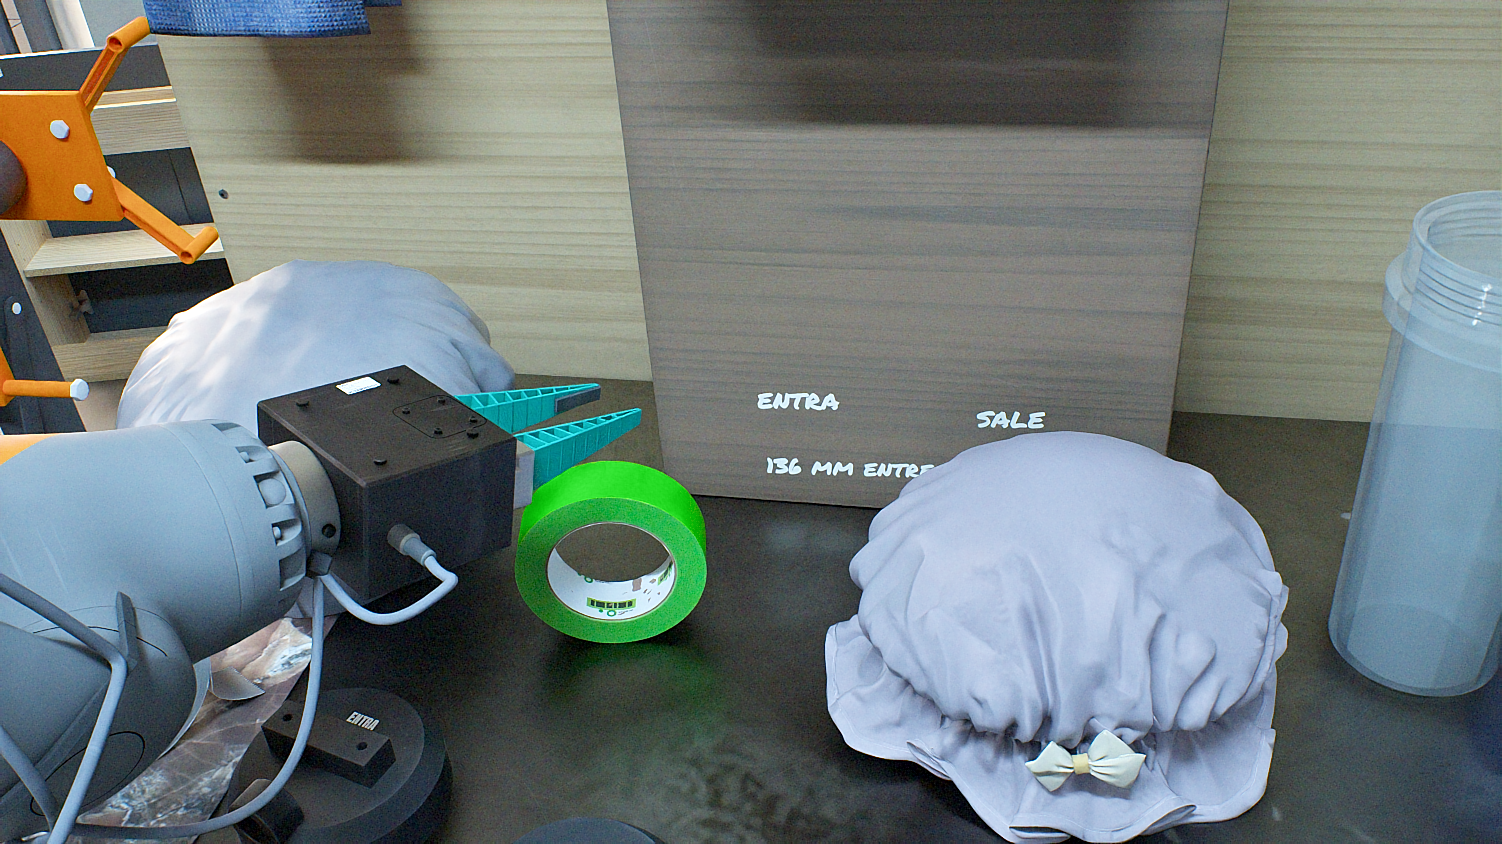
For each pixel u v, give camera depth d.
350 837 0.705
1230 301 0.973
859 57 0.765
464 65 0.988
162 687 0.509
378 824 0.711
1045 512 0.689
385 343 0.840
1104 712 0.669
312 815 0.710
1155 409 0.857
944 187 0.800
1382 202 0.910
